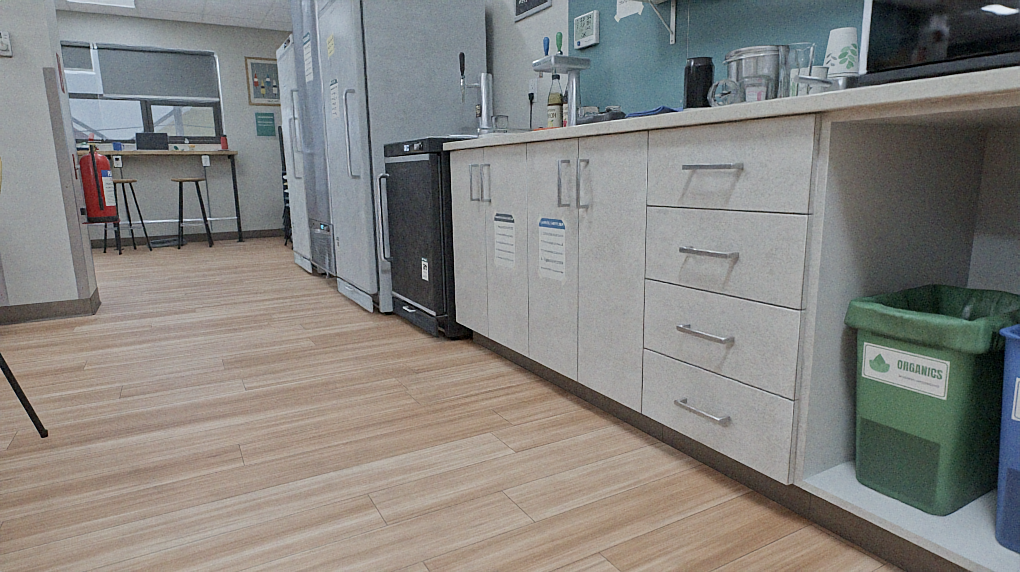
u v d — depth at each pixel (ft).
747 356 4.167
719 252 4.139
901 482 3.647
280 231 24.960
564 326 6.149
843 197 3.703
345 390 6.884
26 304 10.486
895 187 3.961
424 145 8.219
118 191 22.016
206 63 22.819
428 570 3.725
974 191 4.475
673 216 4.640
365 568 3.756
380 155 9.949
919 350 3.435
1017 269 4.359
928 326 3.321
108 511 4.460
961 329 3.188
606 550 3.888
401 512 4.372
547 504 4.440
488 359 7.930
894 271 4.113
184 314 10.917
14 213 10.222
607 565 3.740
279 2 20.033
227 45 22.990
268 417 6.151
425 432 5.721
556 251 6.126
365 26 9.515
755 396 4.144
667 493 4.559
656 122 4.577
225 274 15.383
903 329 3.456
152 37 21.794
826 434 4.017
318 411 6.283
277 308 11.268
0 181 5.405
